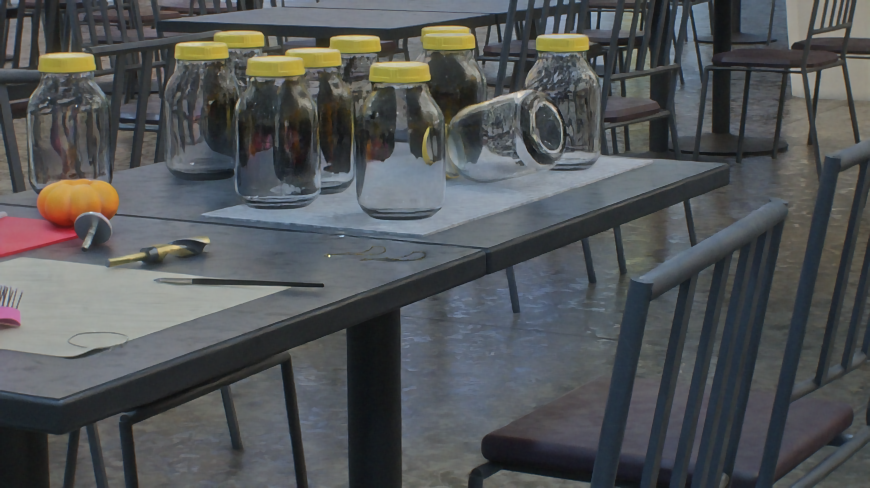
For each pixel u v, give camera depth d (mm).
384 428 2900
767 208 1943
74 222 2393
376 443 2901
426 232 2451
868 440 2763
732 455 2087
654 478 1772
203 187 2830
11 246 2381
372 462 2906
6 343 1909
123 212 2631
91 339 1922
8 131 3314
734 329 1884
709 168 2971
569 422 2689
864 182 2402
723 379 1894
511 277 5508
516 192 2744
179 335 1940
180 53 2868
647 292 1643
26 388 1747
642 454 2541
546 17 5557
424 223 2513
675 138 6368
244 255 2335
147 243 2414
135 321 1997
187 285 2166
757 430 2644
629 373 1658
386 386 2892
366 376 2886
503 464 2659
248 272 2237
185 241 2329
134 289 2148
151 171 2982
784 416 2398
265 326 1978
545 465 2596
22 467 2218
